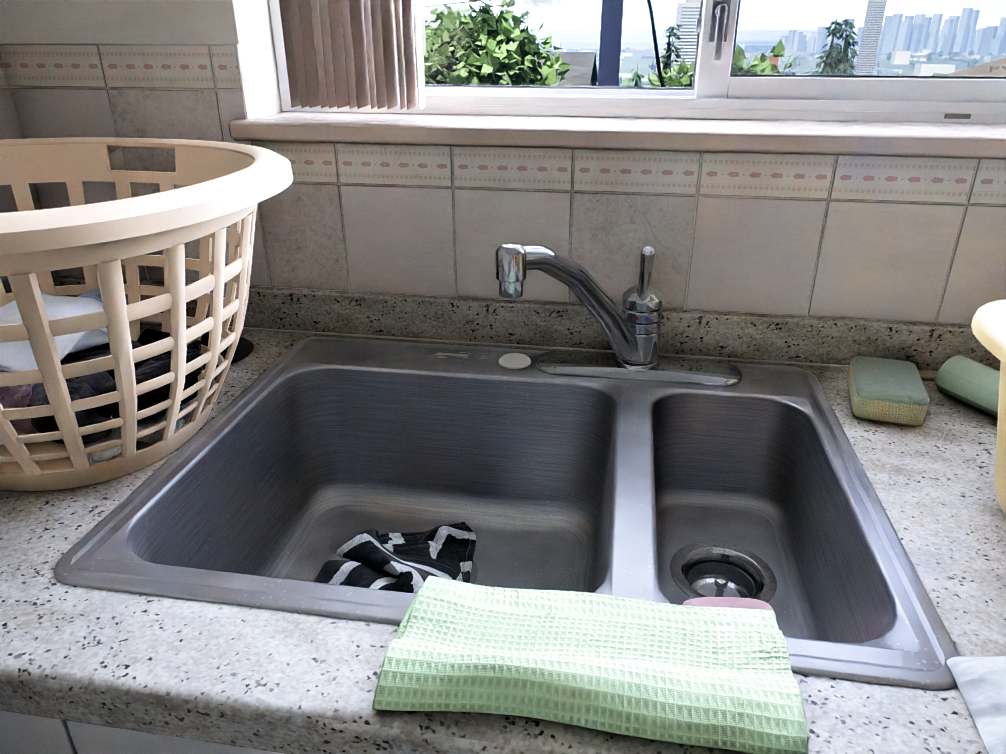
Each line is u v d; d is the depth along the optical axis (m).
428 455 0.962
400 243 0.981
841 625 0.653
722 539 0.856
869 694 0.475
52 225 0.501
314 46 0.920
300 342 1.005
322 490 0.988
